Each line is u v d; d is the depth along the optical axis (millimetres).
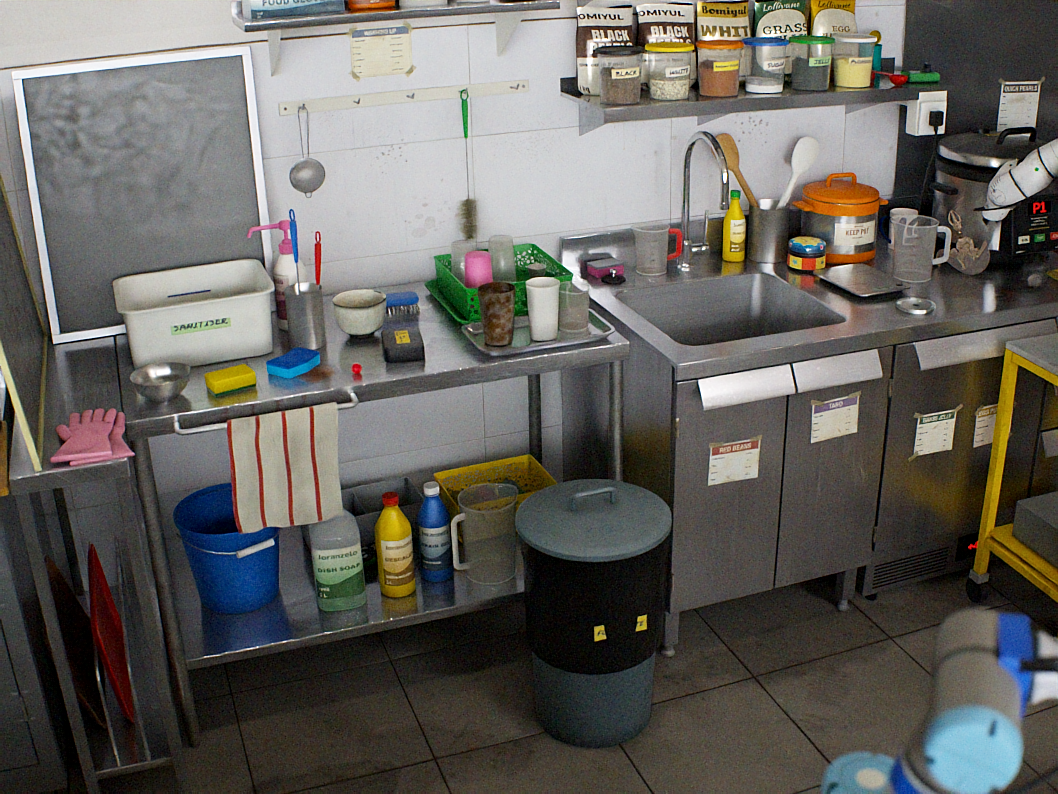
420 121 2936
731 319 3200
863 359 2762
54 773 2343
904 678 2839
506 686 2873
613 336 2677
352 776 2584
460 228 3076
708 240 3297
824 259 3163
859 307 2905
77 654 2634
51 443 2240
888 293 2982
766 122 3262
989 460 3046
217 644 2640
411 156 2961
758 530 2859
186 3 2643
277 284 2723
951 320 2822
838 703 2765
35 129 2609
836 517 2932
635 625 2525
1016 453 3073
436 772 2594
